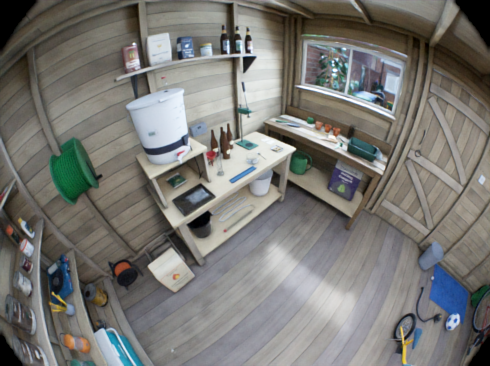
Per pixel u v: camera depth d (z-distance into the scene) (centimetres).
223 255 164.5
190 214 108.6
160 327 108.3
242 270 152.5
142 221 149.6
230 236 165.4
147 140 86.1
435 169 101.8
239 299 132.0
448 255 103.7
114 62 69.0
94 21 38.7
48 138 55.2
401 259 137.6
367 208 191.9
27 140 42.8
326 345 93.8
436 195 109.8
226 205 193.0
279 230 184.0
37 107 39.4
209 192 122.1
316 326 108.3
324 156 214.6
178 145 96.1
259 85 168.0
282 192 201.7
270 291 136.3
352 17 85.0
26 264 31.5
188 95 123.1
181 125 92.4
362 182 187.3
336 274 141.4
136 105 69.9
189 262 158.4
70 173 58.6
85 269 113.8
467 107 43.8
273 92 188.1
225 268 154.2
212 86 133.0
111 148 99.4
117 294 124.6
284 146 168.4
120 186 118.1
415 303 94.9
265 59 152.2
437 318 63.9
